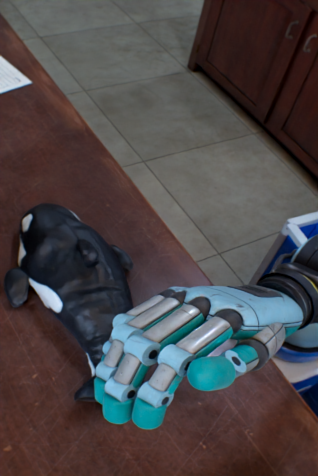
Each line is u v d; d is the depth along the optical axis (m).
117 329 0.398
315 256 0.538
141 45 3.000
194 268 0.976
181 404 0.808
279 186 2.414
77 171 1.086
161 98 2.699
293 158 2.555
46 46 2.863
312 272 0.518
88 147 1.136
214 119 2.653
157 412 0.350
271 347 0.403
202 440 0.775
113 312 0.809
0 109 1.175
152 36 3.083
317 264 0.534
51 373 0.808
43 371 0.808
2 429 0.740
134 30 3.100
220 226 2.208
